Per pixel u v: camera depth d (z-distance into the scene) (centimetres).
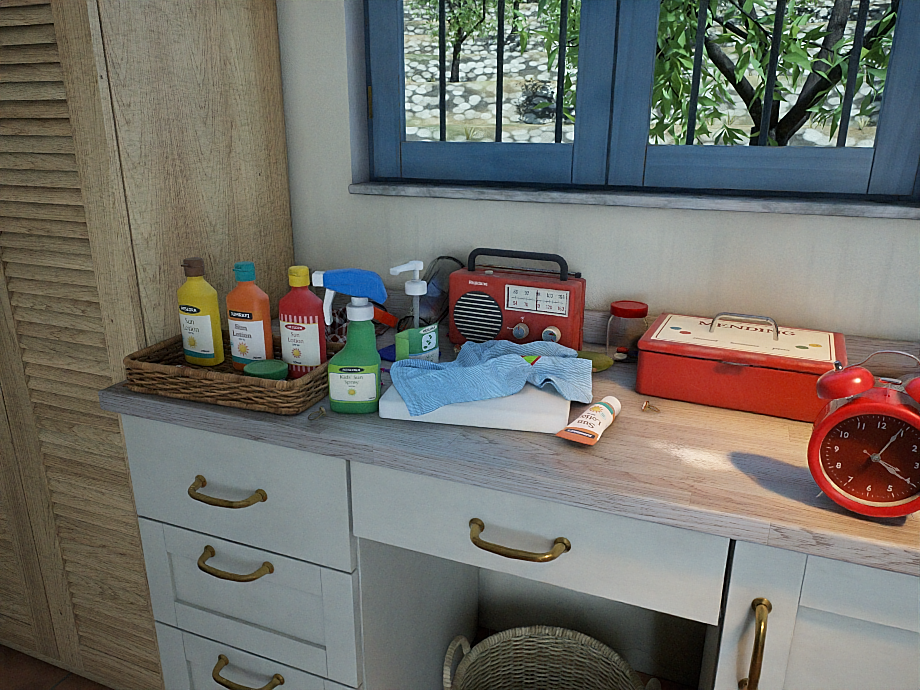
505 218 128.2
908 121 104.0
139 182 107.9
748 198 112.5
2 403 129.6
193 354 110.8
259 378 94.6
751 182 114.5
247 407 96.3
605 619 145.0
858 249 107.9
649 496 74.8
